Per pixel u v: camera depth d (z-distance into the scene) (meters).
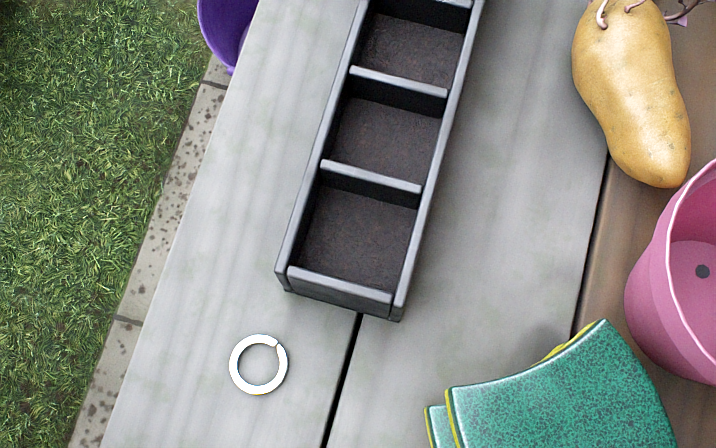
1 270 1.259
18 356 1.220
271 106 0.417
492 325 0.384
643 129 0.368
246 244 0.396
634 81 0.368
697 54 0.425
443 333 0.383
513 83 0.420
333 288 0.339
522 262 0.393
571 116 0.415
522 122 0.414
